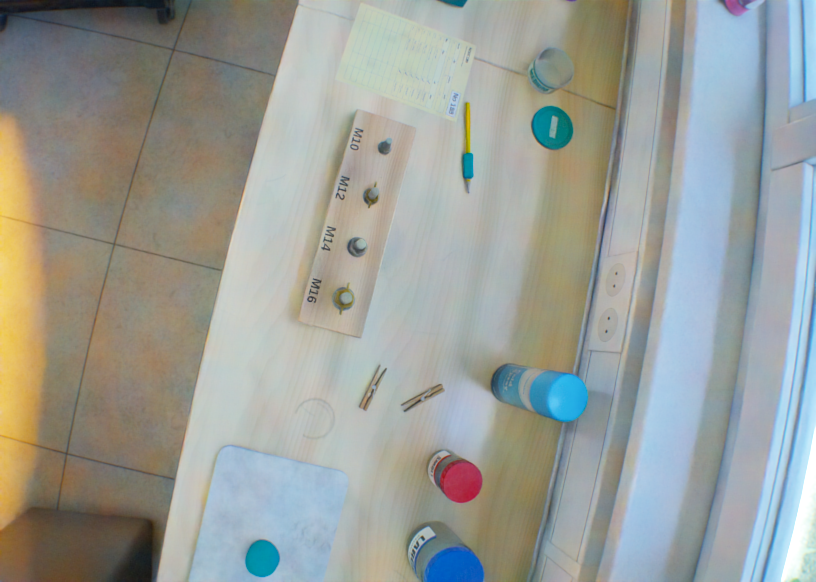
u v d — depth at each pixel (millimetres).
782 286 631
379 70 904
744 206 721
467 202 922
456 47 935
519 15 965
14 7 1322
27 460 1436
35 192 1484
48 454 1451
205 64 1607
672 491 672
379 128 874
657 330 688
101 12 1547
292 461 831
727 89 729
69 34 1524
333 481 842
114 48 1551
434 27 929
